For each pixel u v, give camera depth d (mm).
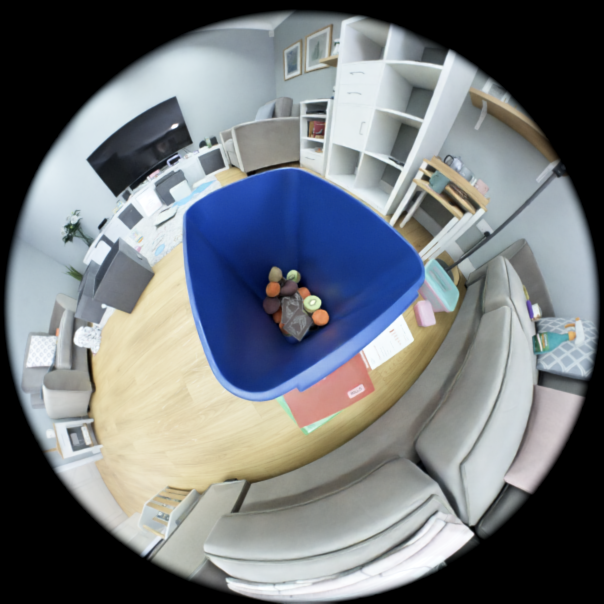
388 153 576
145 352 462
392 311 96
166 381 427
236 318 173
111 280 326
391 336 519
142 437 261
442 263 651
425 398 271
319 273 362
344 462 235
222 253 270
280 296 475
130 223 822
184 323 528
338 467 225
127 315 527
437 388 263
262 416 416
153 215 942
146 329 506
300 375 82
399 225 776
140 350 462
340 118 403
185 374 451
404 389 441
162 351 475
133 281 485
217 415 403
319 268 347
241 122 799
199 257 147
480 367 135
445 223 622
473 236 455
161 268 644
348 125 426
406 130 320
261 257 371
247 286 386
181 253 676
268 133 661
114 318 511
